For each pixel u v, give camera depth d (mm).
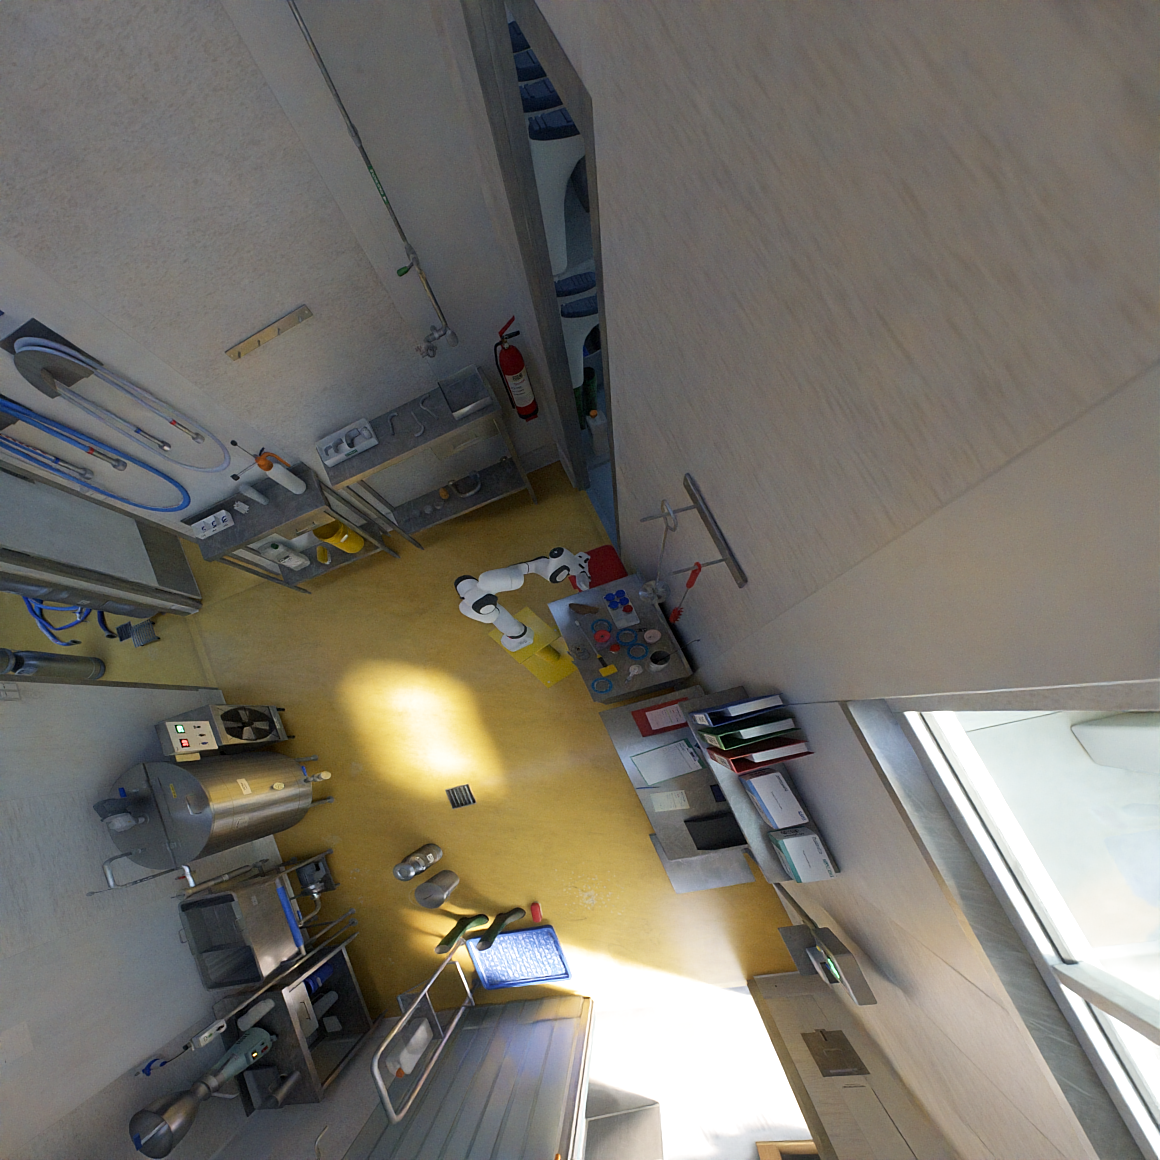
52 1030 1864
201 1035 1933
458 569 2920
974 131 244
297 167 1201
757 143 379
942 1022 941
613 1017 2604
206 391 1753
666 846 1669
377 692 3053
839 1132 1522
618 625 1748
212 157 1142
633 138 542
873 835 831
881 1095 1610
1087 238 222
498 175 1190
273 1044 2362
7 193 1112
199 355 1612
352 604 3120
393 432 2016
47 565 2546
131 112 1039
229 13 945
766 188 391
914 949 900
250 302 1488
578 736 2694
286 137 1142
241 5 939
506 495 2593
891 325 340
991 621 376
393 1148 1939
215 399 1796
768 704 927
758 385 532
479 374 1875
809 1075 1764
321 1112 2277
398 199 1323
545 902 2723
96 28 922
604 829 2642
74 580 2715
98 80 984
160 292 1396
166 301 1424
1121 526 262
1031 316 257
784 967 2384
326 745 3148
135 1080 2027
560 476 2759
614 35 489
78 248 1246
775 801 1099
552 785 2728
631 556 1990
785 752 916
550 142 1190
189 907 2455
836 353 401
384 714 3036
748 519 721
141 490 2159
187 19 939
